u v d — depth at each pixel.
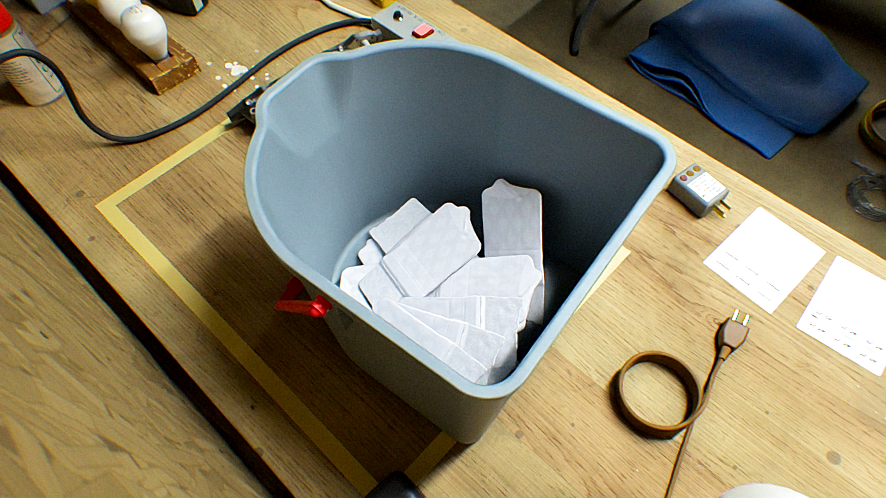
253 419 0.676
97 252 0.791
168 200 0.833
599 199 0.641
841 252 0.781
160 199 0.834
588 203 0.657
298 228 0.640
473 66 0.613
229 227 0.809
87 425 0.285
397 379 0.601
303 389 0.694
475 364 0.631
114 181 0.850
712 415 0.674
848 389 0.689
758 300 0.747
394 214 0.776
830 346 0.715
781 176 1.970
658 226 0.804
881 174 1.928
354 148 0.687
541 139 0.632
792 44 2.105
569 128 0.596
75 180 0.852
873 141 2.006
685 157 0.864
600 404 0.682
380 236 0.769
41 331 0.354
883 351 0.711
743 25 2.156
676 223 0.806
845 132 2.063
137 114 0.916
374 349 0.556
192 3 1.008
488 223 0.714
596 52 2.279
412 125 0.695
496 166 0.714
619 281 0.762
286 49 0.980
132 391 0.452
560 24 2.362
